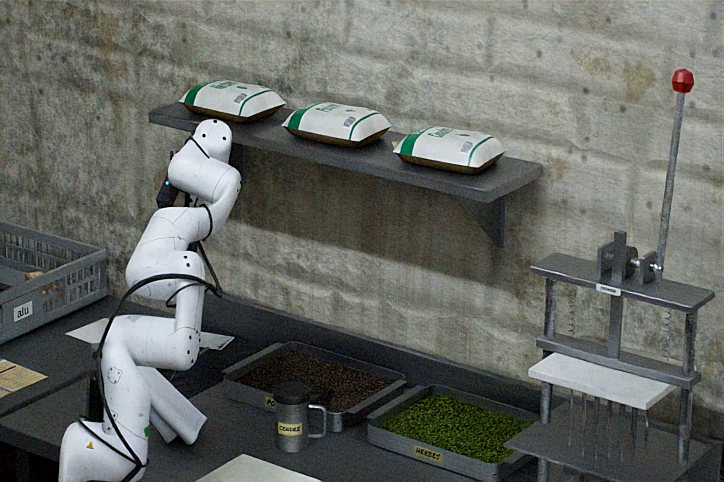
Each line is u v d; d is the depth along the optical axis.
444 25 4.161
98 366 3.555
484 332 4.266
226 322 4.666
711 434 3.995
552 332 3.776
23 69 4.918
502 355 4.253
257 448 4.090
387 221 4.357
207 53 4.562
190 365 3.608
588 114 4.001
